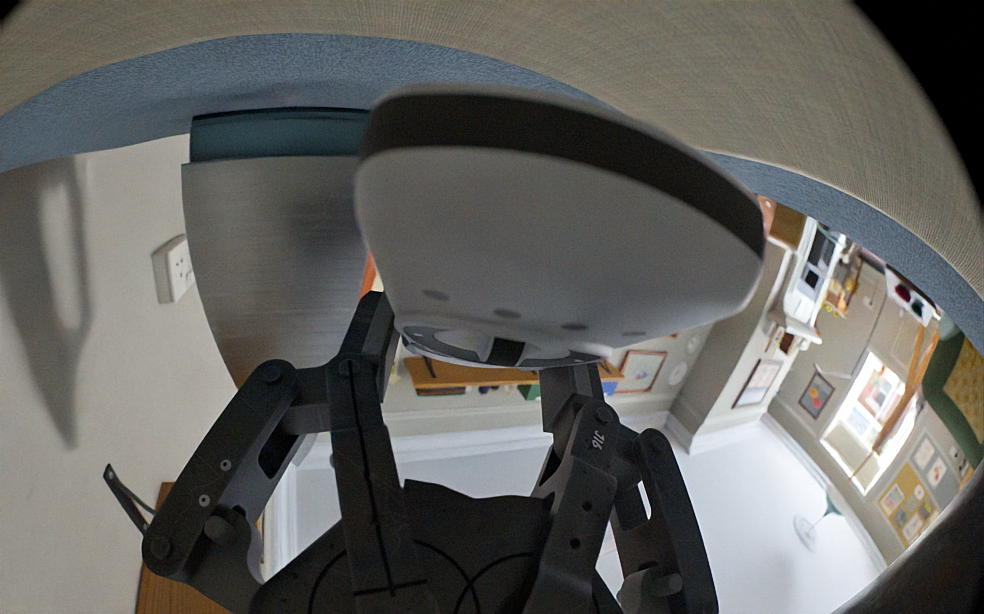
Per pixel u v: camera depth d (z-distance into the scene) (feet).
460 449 6.848
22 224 0.402
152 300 1.391
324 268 0.661
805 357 8.858
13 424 0.466
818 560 4.989
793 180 0.164
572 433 0.295
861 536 5.316
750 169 0.215
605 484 0.241
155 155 1.096
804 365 8.936
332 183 0.562
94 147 0.415
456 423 6.737
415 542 0.218
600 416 0.292
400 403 6.071
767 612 4.136
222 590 0.193
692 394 8.034
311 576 0.195
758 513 6.344
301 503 5.397
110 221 0.885
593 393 0.335
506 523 0.235
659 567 0.246
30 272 0.493
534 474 6.713
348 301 0.720
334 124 0.516
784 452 8.763
